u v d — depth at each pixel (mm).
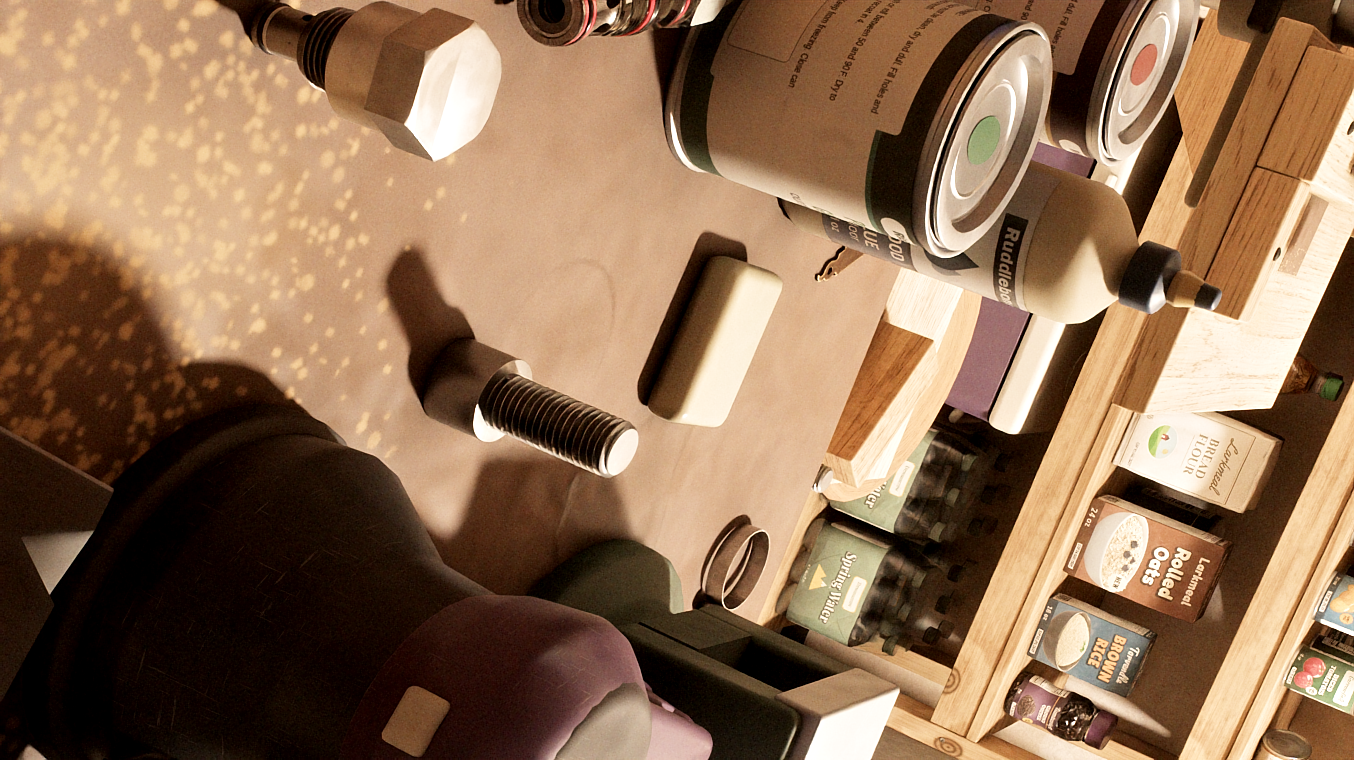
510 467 699
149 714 512
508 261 640
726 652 779
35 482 55
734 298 753
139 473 521
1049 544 3105
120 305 494
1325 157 997
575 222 665
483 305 639
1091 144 775
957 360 2052
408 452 638
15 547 51
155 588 506
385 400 614
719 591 891
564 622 507
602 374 728
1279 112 1004
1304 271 1242
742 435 862
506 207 626
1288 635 2944
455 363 626
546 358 688
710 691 726
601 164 664
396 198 574
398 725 483
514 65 596
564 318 687
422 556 542
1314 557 2928
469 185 603
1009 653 3135
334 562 521
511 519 716
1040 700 3181
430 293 610
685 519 848
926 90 635
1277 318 1233
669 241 728
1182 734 3486
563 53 616
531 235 645
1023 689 3192
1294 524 2939
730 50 664
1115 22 748
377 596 518
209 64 486
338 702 504
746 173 687
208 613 507
